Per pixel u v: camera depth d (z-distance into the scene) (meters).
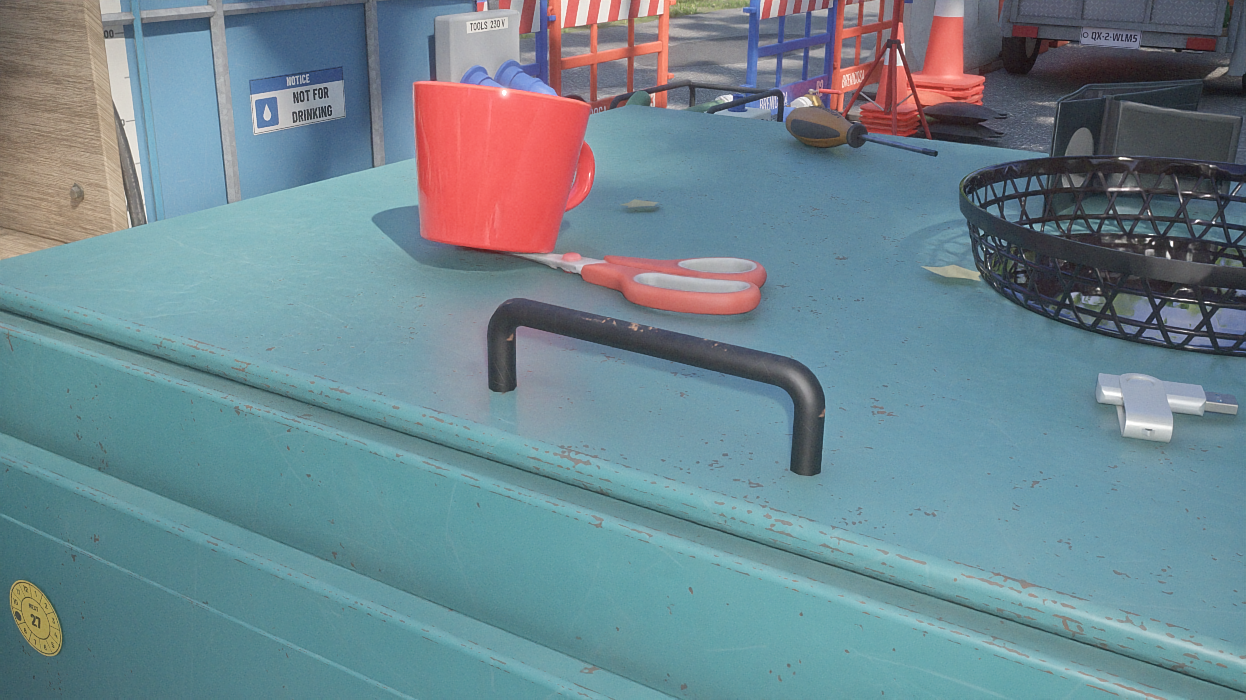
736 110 4.526
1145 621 0.361
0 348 0.633
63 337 0.612
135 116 1.721
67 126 1.214
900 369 0.547
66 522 0.605
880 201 0.845
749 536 0.425
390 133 2.165
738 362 0.447
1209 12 7.228
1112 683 0.358
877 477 0.446
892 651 0.394
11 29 1.217
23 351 0.622
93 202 1.227
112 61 1.672
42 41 1.196
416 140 0.669
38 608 0.640
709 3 13.565
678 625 0.440
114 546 0.588
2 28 1.225
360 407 0.513
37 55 1.207
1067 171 0.762
